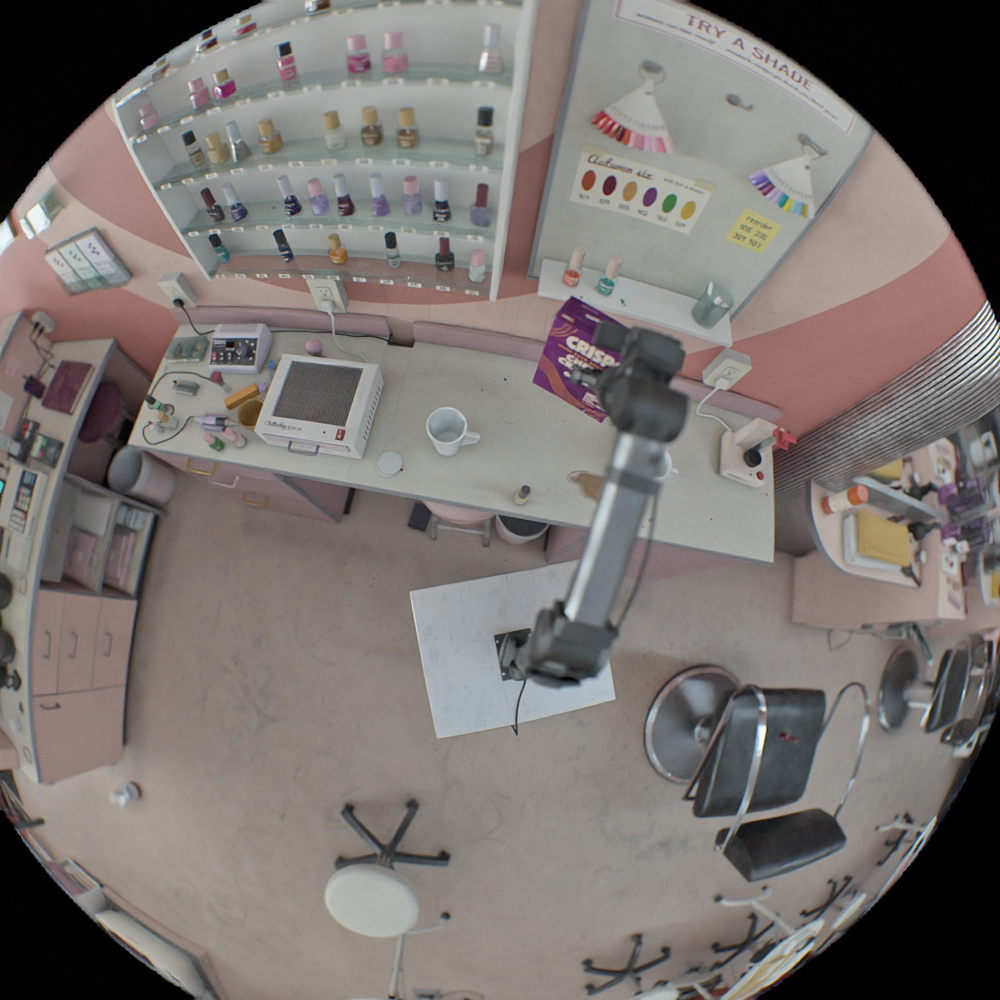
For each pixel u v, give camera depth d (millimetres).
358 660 1662
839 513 1035
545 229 631
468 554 1779
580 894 1443
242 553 1735
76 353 1116
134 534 1592
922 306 436
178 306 894
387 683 1646
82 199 478
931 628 1739
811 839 795
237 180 549
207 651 1629
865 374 714
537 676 495
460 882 1450
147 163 406
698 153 407
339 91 389
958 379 446
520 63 293
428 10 245
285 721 1585
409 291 872
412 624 1705
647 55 272
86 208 516
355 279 727
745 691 1180
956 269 256
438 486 946
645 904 1422
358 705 1620
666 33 217
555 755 1603
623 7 189
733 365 828
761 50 148
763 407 961
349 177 560
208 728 1550
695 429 1009
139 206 576
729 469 940
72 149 267
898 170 184
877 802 1494
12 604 895
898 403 666
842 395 822
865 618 1267
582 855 1495
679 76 290
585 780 1580
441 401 993
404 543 1778
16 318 829
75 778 1380
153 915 1186
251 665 1630
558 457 973
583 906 1425
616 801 1559
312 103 406
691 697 1613
